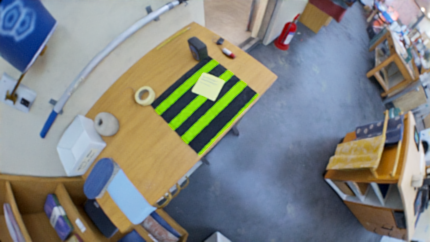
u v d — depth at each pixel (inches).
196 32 19.70
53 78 8.93
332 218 40.60
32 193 9.02
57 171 15.44
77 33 8.53
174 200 43.97
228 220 42.35
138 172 14.55
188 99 16.69
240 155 48.18
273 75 17.79
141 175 14.48
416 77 23.56
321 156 47.81
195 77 17.44
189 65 18.03
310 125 51.01
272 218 42.25
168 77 17.57
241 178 46.19
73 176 20.28
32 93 6.69
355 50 65.32
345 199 38.67
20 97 5.24
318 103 53.53
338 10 37.58
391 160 18.09
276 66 57.63
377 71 52.37
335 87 56.02
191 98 16.72
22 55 2.65
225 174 46.53
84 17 7.95
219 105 16.50
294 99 53.72
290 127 50.76
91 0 7.17
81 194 23.96
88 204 24.17
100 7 8.58
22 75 4.16
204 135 15.64
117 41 12.58
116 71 16.72
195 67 17.84
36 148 9.85
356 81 57.93
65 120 13.43
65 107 12.49
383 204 19.56
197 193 44.79
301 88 55.13
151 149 15.26
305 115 52.05
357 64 61.67
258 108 52.51
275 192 44.78
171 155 15.14
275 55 59.27
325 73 57.88
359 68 60.90
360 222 35.40
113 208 13.21
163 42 19.21
